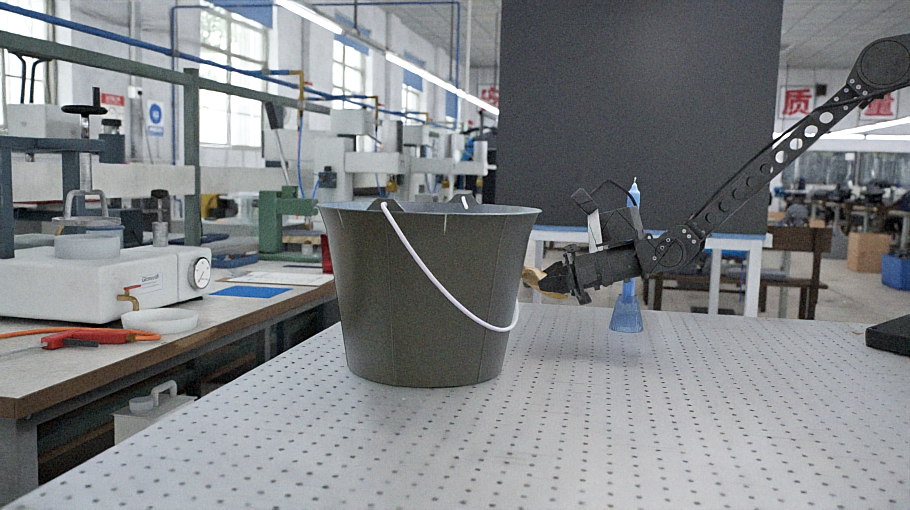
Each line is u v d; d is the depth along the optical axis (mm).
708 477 738
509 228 995
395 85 14747
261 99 3176
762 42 2695
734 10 2705
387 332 998
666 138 2799
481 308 1005
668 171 2809
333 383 1021
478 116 21655
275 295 1995
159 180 2495
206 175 2776
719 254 3989
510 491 692
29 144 1621
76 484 679
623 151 2838
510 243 1010
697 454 799
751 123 2730
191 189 2684
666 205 2822
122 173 2309
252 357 3420
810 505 681
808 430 886
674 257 1188
